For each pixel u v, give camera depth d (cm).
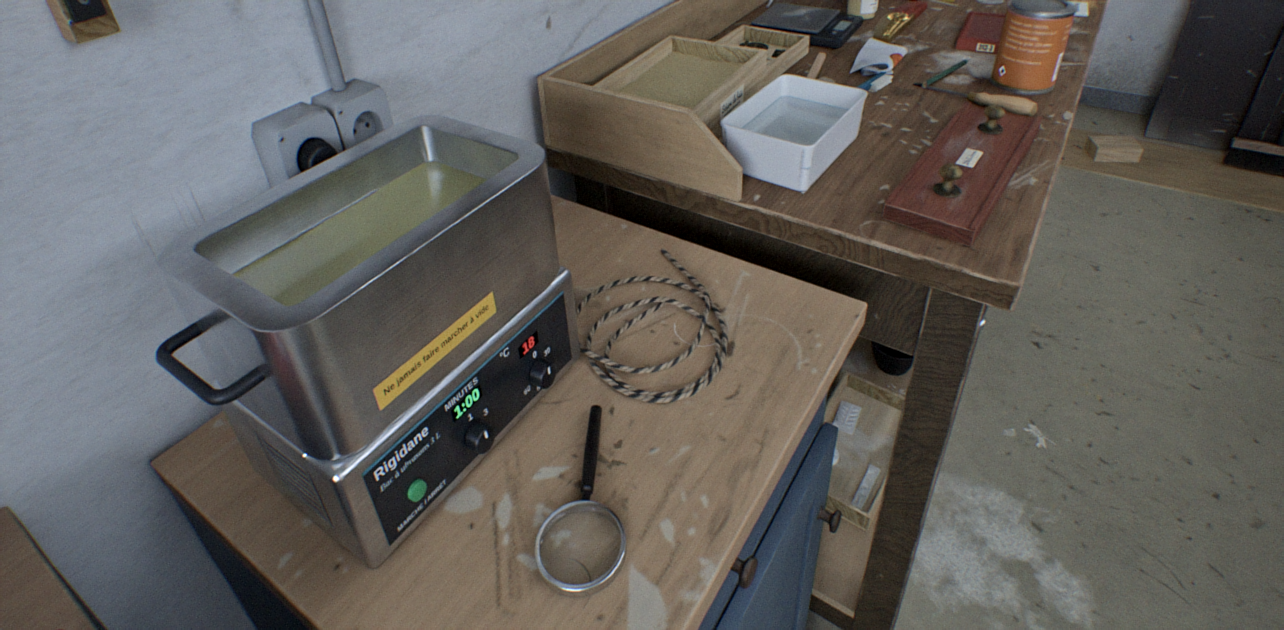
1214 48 270.5
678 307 81.8
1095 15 138.5
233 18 65.5
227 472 66.1
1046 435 173.5
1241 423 172.8
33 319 58.3
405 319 50.9
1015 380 188.7
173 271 49.5
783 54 122.8
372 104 75.5
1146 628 135.2
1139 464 165.1
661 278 85.4
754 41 136.5
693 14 132.4
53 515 63.6
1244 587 140.4
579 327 79.9
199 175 66.6
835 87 101.5
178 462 67.4
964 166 89.5
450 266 53.5
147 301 65.6
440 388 56.4
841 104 101.9
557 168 107.5
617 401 70.4
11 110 53.5
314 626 54.1
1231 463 163.8
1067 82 113.6
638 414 68.9
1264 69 264.3
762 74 112.5
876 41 128.5
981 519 156.0
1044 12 104.5
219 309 46.1
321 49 72.8
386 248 50.3
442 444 58.2
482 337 59.0
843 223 84.4
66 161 57.4
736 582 75.1
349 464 50.4
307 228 60.1
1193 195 255.9
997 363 194.1
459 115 93.0
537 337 65.9
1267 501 155.4
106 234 61.3
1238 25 264.1
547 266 64.4
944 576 146.0
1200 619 136.0
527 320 63.9
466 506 61.4
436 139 67.5
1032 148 96.6
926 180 87.3
